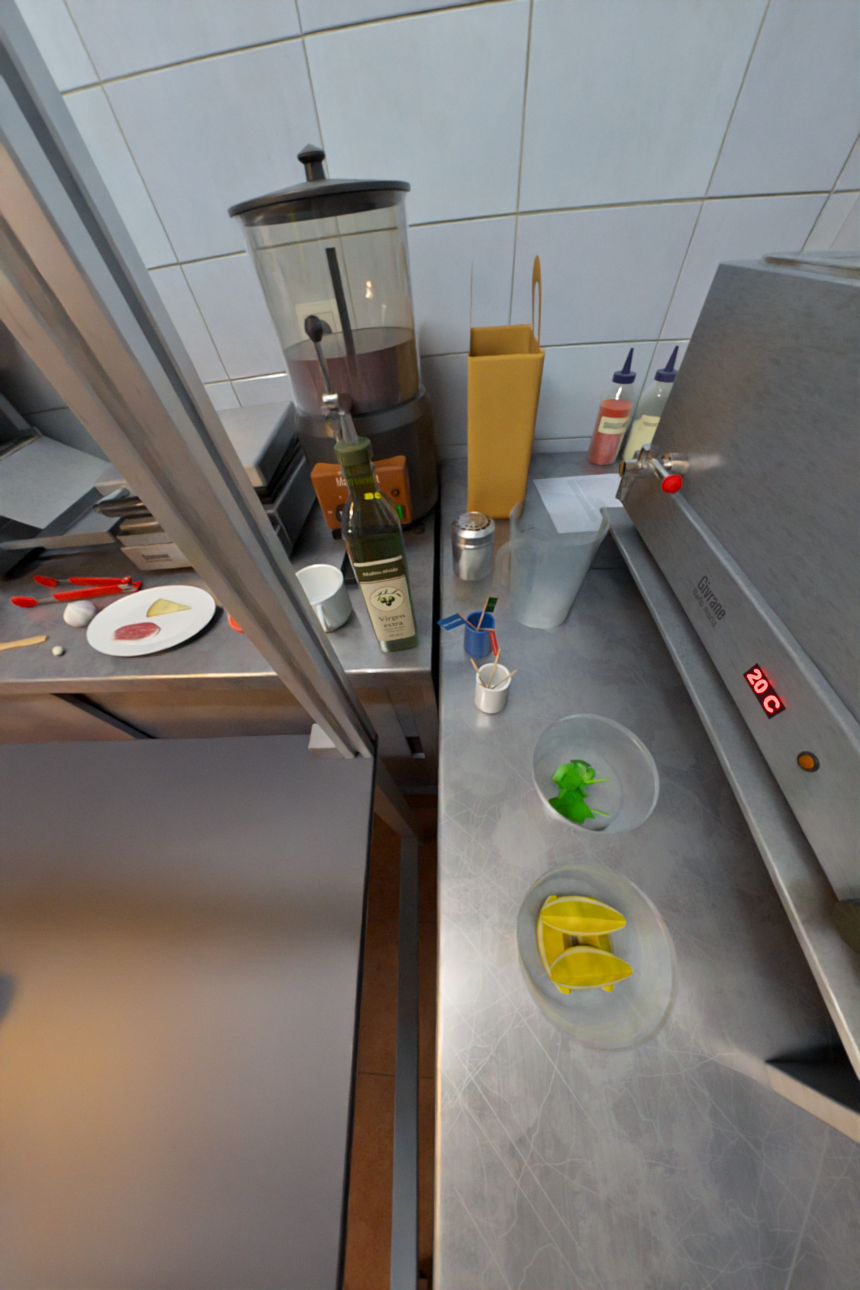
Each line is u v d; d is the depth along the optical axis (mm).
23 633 586
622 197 486
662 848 317
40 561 731
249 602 230
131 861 403
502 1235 195
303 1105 274
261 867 390
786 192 470
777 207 483
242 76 407
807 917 202
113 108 424
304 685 312
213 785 454
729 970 260
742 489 264
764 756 241
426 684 492
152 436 137
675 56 387
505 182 480
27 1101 283
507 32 380
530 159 461
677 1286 178
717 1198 196
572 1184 205
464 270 562
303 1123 268
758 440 246
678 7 361
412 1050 694
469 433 532
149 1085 286
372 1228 674
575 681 434
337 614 491
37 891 388
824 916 201
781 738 227
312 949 341
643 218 503
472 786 369
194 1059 295
